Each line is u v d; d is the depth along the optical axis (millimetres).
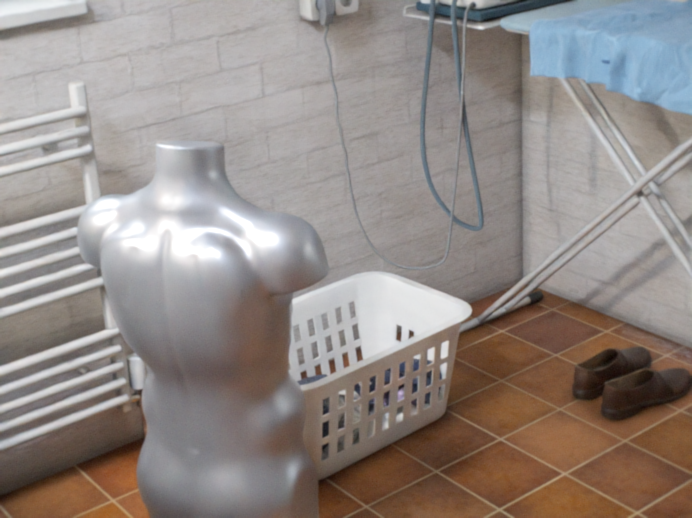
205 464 2159
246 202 2016
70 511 2590
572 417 2821
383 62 3009
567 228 3351
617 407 2785
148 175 2678
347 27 2909
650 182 2762
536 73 2653
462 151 3264
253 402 2117
